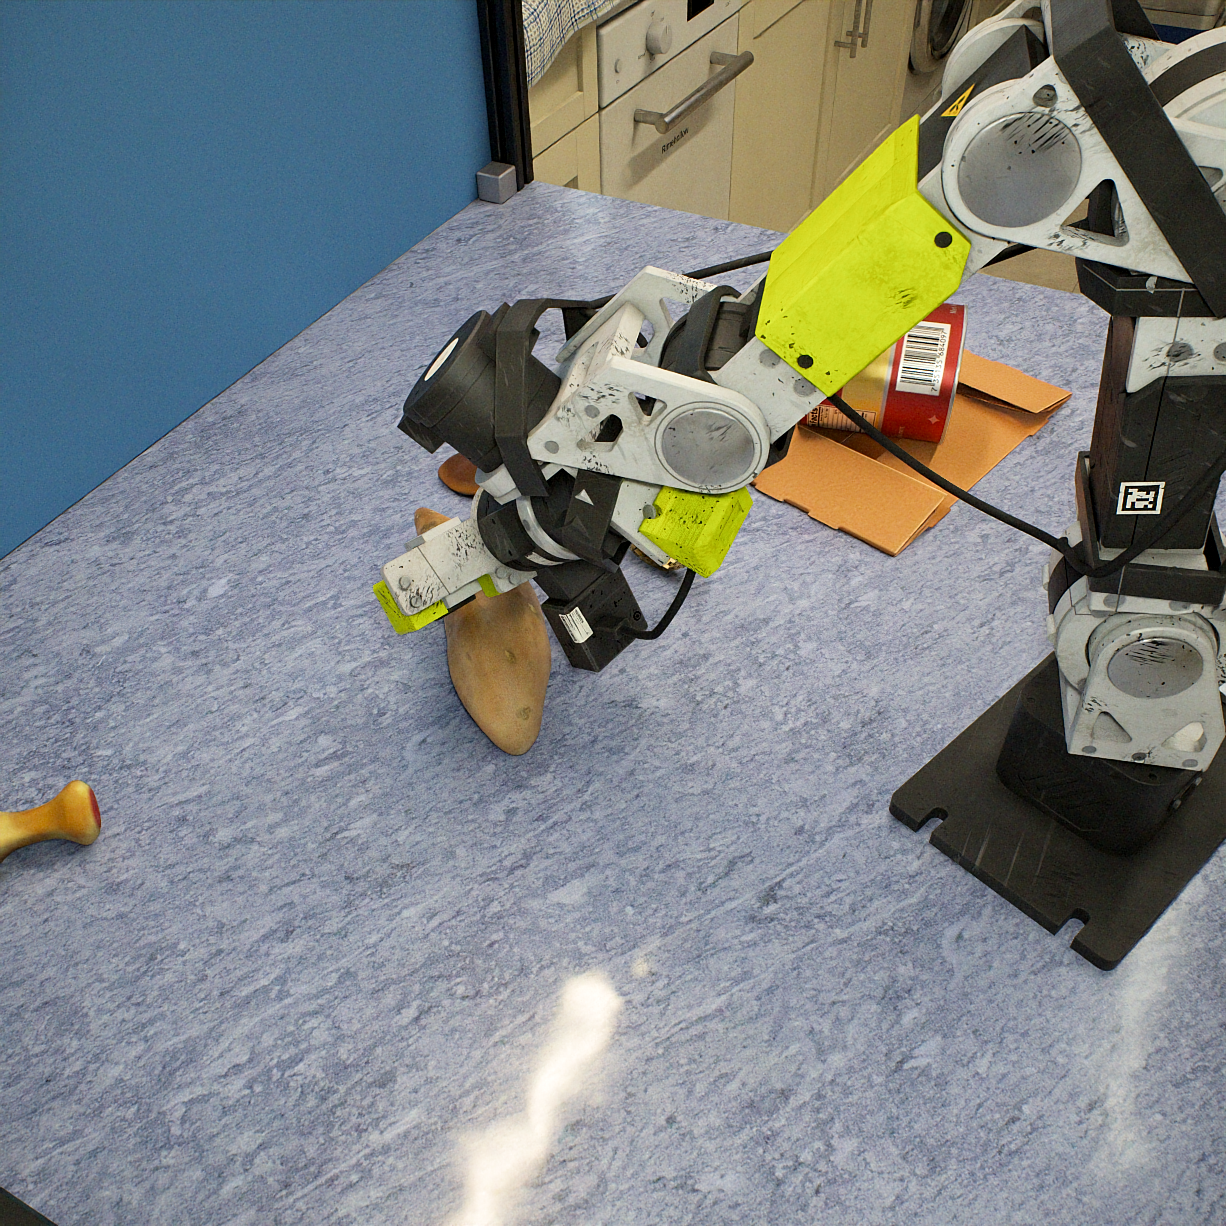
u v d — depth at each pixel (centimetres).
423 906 57.1
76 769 63.7
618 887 57.6
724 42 181.2
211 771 63.4
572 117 149.4
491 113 109.5
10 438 74.1
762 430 45.2
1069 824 58.0
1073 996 53.0
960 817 59.0
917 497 76.8
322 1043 52.2
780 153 220.7
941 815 59.8
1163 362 41.3
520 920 56.4
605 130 157.5
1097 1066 50.6
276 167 87.6
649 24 157.9
